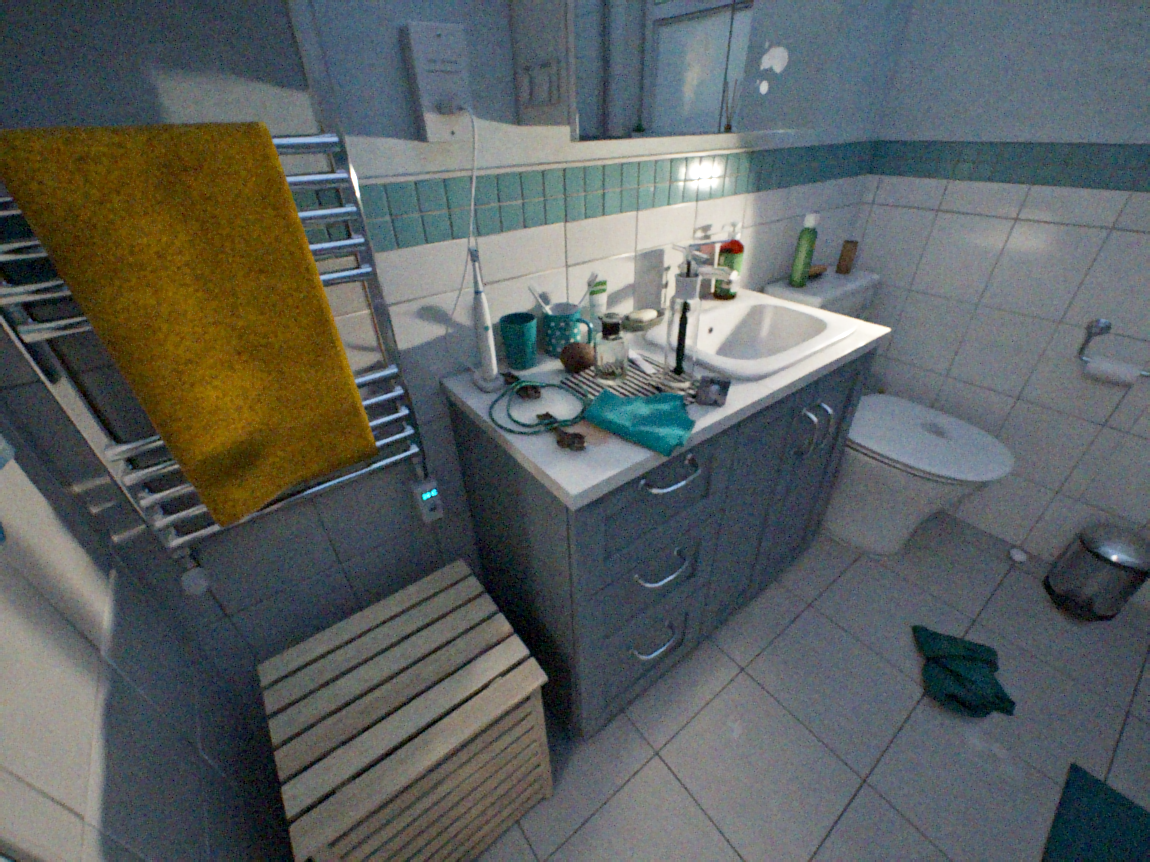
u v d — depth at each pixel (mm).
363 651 821
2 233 537
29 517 538
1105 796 1040
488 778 857
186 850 560
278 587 930
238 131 551
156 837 516
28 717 413
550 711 1214
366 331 826
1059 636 1368
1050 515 1543
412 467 935
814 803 1049
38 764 402
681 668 1311
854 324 1107
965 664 1245
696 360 973
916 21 1392
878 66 1409
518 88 807
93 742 484
